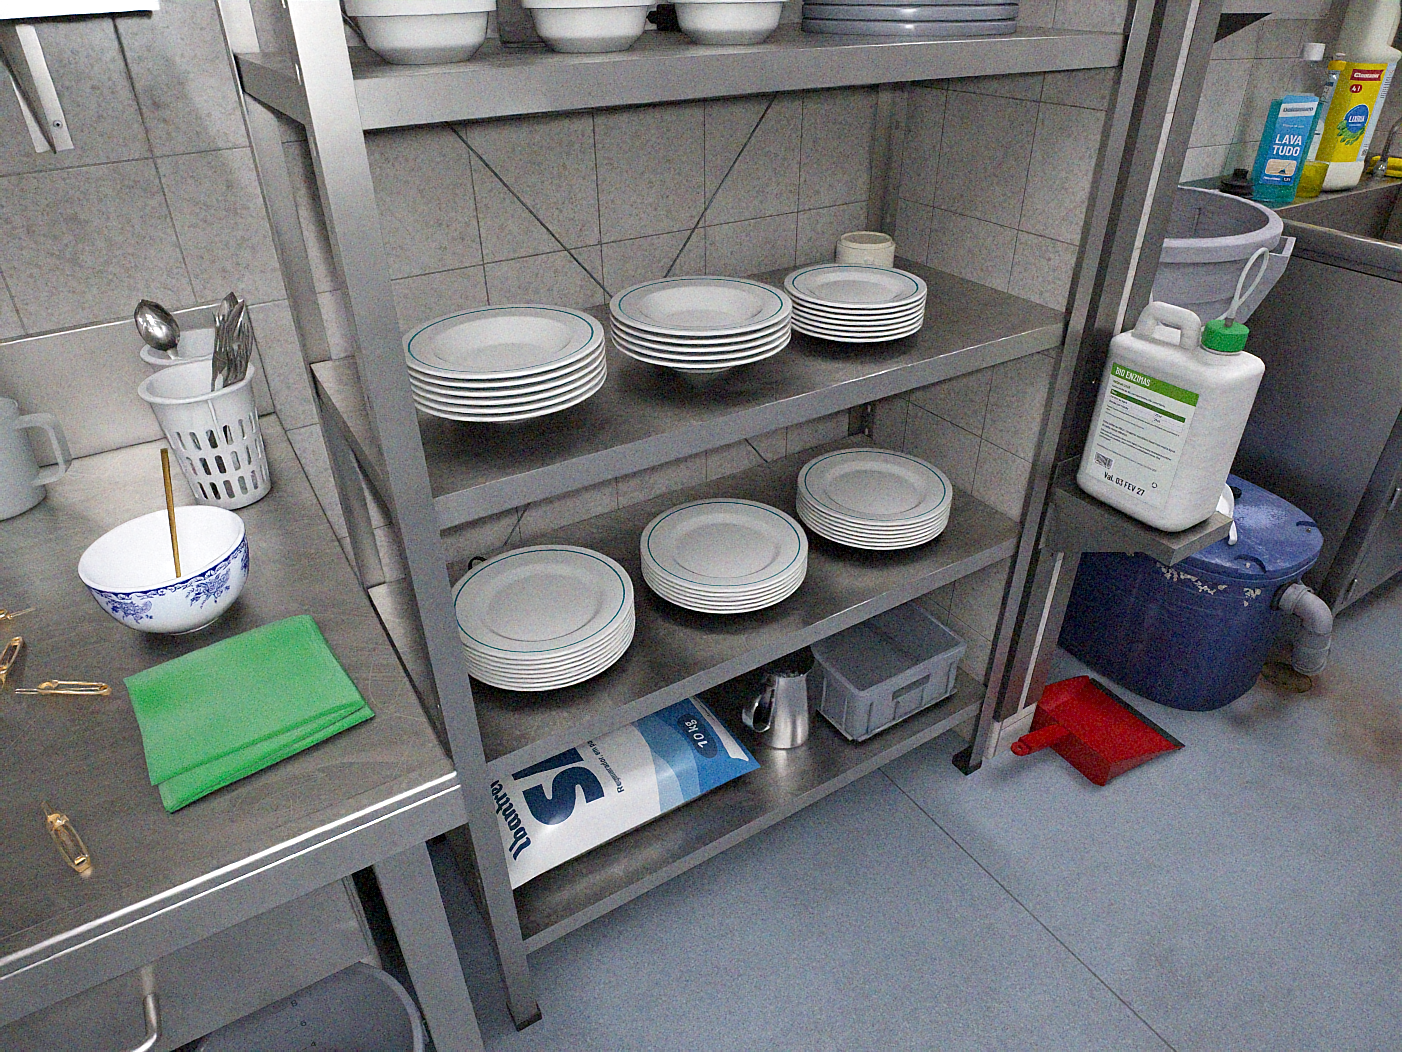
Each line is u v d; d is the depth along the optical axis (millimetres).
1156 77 1090
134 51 894
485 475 868
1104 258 1215
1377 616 2109
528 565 1246
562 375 919
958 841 1586
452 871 1547
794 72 825
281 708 650
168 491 777
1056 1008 1322
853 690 1465
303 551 848
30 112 868
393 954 1413
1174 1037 1278
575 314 1023
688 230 1344
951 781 1705
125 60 894
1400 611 2124
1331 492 1840
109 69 890
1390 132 2137
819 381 1053
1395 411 1690
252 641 701
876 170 1467
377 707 666
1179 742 1776
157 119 932
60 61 866
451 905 1489
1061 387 1282
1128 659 1875
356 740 637
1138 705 1870
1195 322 1186
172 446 875
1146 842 1574
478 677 1115
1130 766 1683
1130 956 1390
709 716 1478
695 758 1387
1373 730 1791
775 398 1013
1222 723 1819
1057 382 1271
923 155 1441
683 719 1444
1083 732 1799
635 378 1068
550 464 885
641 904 1488
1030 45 961
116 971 521
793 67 822
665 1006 1337
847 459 1511
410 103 665
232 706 651
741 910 1476
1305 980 1345
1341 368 1753
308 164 1031
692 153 1288
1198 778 1696
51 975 498
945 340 1165
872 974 1376
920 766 1738
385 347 735
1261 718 1829
